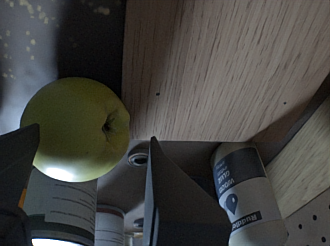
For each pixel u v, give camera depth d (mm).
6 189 104
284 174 299
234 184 247
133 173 319
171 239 63
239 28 159
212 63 179
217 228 62
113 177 322
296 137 285
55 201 229
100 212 373
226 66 182
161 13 147
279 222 208
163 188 79
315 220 234
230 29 159
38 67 186
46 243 230
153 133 233
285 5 146
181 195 76
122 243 369
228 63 180
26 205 231
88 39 174
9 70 183
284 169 300
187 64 178
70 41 173
